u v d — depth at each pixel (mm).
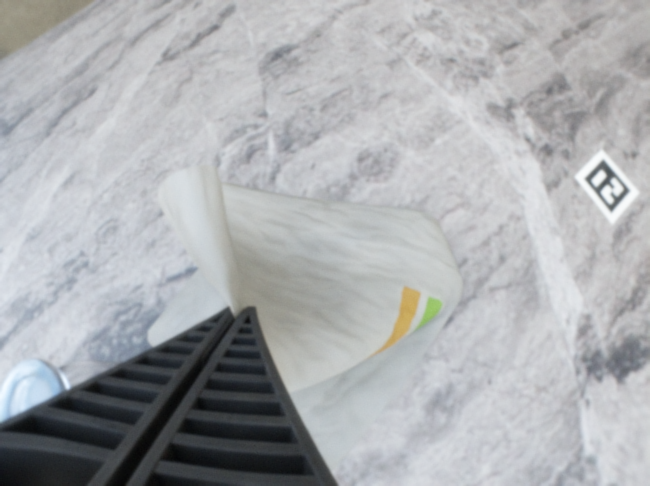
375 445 231
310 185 297
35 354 272
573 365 230
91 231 305
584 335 236
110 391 85
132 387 84
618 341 230
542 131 295
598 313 240
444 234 274
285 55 347
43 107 374
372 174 295
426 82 321
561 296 249
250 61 349
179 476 55
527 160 287
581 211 268
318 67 337
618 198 267
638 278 244
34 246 308
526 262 260
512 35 337
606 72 314
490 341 245
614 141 286
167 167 317
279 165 305
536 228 268
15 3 1063
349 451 231
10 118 377
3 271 303
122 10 421
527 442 217
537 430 219
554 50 328
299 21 364
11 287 296
